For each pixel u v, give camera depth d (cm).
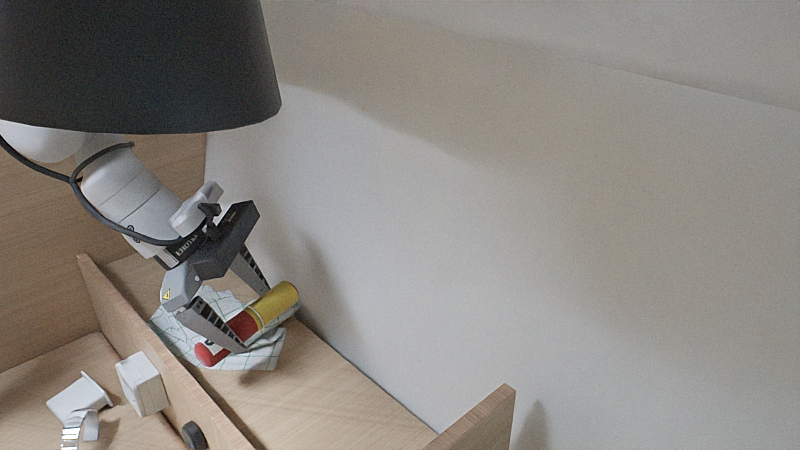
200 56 8.3
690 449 47.3
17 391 88.4
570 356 54.5
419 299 68.3
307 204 82.7
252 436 67.6
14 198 84.9
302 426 68.7
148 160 96.5
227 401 72.1
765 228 40.0
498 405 53.2
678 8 13.4
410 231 68.2
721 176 41.2
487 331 61.4
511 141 54.4
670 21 13.7
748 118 38.9
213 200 67.2
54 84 7.6
